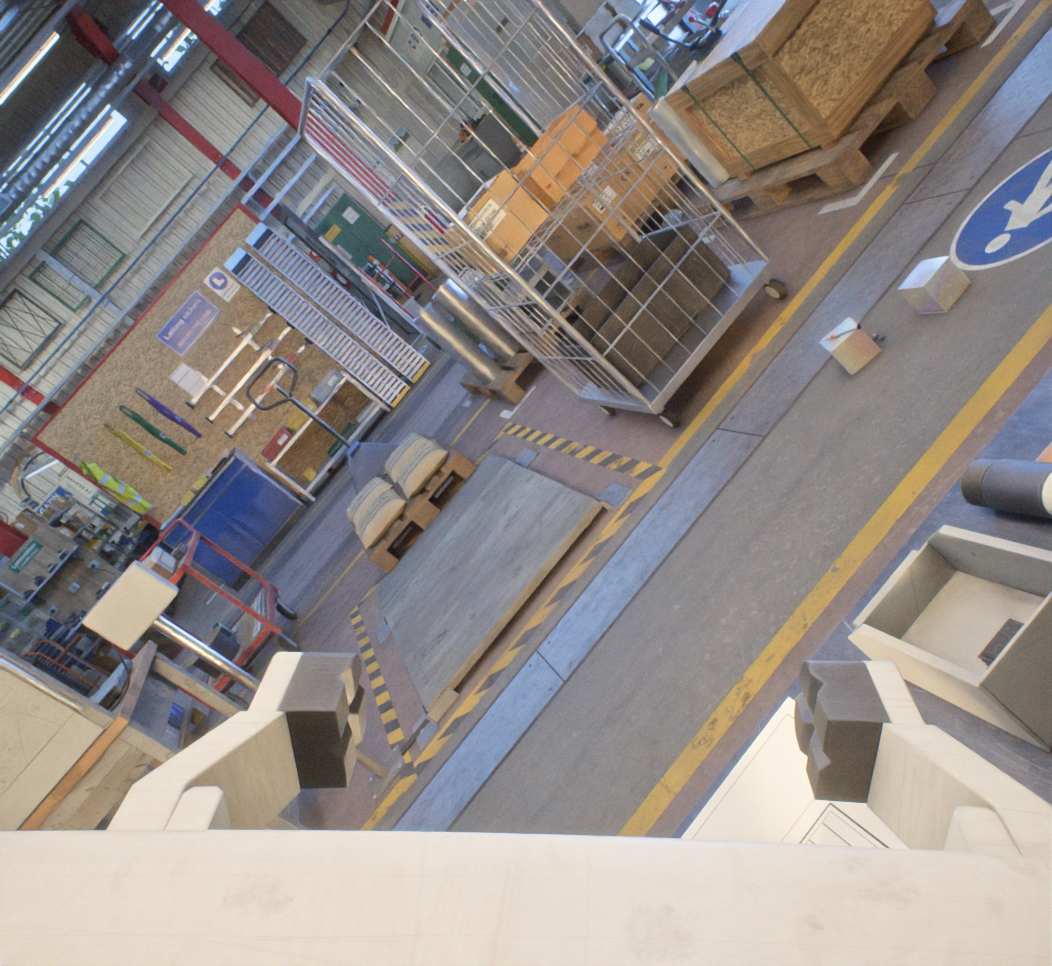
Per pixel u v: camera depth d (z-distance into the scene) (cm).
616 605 286.2
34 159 1377.5
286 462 936.1
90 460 887.8
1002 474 72.5
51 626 1100.3
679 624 251.7
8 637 1564.4
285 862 11.3
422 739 332.5
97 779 300.8
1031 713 58.5
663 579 274.5
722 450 300.1
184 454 903.4
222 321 898.5
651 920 10.5
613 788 226.8
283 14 1527.6
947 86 357.0
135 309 1537.2
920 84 358.6
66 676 1325.1
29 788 294.4
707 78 385.1
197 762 13.9
